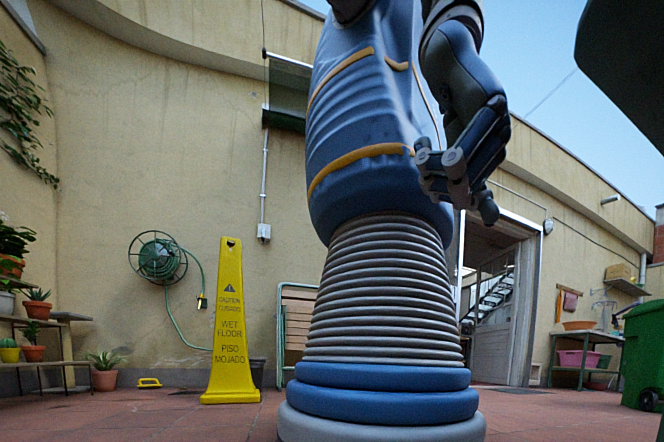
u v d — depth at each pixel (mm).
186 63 1348
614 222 2955
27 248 1132
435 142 485
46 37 1130
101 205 1378
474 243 4111
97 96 1234
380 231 479
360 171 419
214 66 1390
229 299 1176
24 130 1027
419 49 255
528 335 2819
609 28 216
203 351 1770
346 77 383
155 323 1633
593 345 3257
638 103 274
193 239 1616
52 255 1312
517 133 2189
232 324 1195
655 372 1286
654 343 1303
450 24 203
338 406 441
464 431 443
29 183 1094
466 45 207
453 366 496
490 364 3360
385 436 405
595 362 2779
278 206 1755
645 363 1379
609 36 221
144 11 1156
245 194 1667
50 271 1313
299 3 1377
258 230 1697
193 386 1786
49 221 1251
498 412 1208
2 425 624
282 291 1802
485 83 203
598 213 2800
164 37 1211
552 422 1003
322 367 482
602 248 3108
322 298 540
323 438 436
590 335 2544
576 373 3287
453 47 209
